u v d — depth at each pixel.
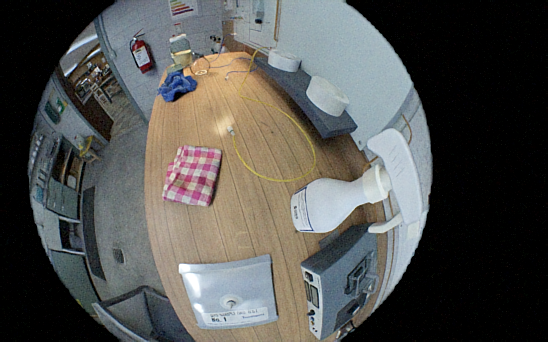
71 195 0.832
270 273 0.165
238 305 0.140
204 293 0.150
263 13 0.166
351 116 0.140
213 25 0.686
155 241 0.200
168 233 0.208
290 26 0.141
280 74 0.183
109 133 1.607
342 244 0.141
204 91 0.379
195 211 0.226
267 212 0.221
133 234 0.955
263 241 0.199
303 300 0.131
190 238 0.205
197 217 0.221
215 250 0.196
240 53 0.581
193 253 0.193
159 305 0.616
